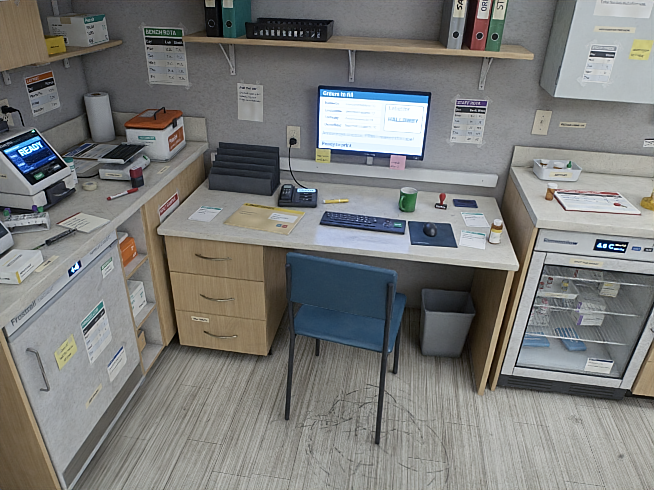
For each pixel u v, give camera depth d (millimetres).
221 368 2436
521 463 2003
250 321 2345
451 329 2444
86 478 1889
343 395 2304
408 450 2046
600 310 2073
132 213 1910
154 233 2180
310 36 2042
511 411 2244
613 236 1903
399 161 2402
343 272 1723
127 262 2077
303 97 2430
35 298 1414
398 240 2079
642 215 1948
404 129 2325
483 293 2436
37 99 2226
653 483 1932
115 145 2503
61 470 1667
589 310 2081
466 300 2557
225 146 2546
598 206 1983
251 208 2299
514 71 2225
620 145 2303
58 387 1611
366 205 2379
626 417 2226
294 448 2040
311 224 2186
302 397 2286
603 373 2223
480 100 2307
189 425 2127
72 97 2470
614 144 2305
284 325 2744
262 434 2097
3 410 1489
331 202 2384
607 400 2314
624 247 1913
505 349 2227
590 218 1909
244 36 2154
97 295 1786
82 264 1678
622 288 2009
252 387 2331
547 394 2340
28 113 2183
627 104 2215
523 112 2302
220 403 2240
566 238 1936
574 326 2130
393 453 2032
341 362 2498
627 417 2226
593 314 2087
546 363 2245
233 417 2172
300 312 2048
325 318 2018
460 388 2362
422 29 2202
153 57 2448
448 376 2430
